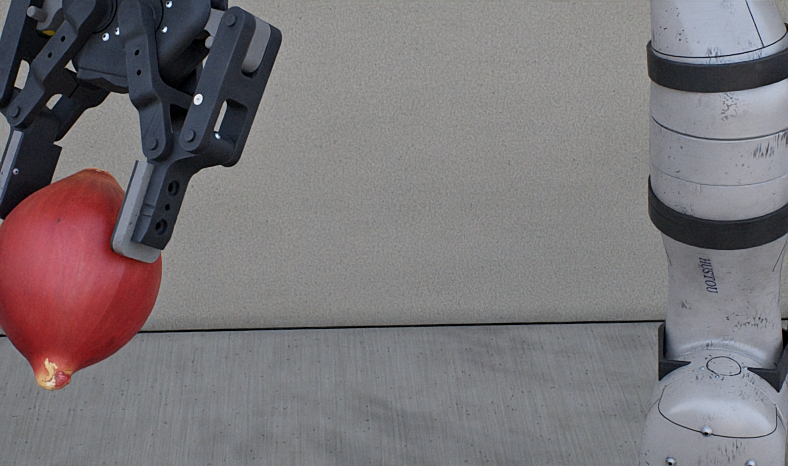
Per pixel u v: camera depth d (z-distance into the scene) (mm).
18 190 647
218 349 2182
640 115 2105
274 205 2140
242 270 2186
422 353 2178
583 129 2110
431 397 2083
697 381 1004
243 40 589
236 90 593
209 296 2204
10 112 648
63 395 2080
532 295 2234
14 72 659
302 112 2074
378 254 2186
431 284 2215
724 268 984
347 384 2108
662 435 1003
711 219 936
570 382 2119
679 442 997
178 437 1998
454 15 2021
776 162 919
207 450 1974
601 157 2133
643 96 2092
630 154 2133
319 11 2007
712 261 979
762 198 926
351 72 2051
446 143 2109
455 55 2048
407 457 1965
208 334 2217
